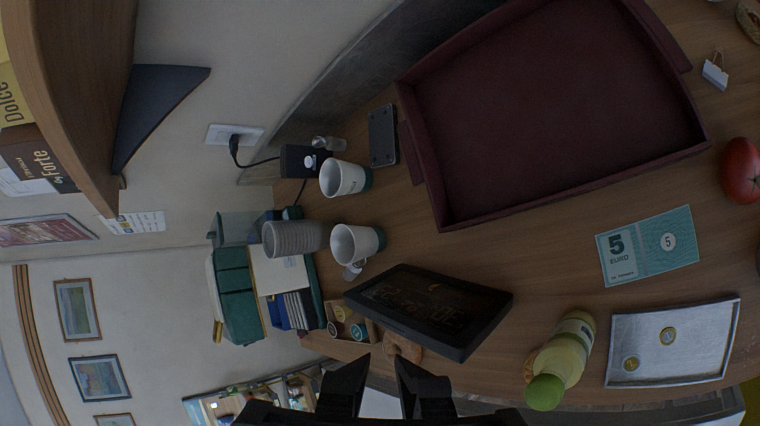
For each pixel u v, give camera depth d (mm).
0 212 294
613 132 208
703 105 116
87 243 990
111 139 202
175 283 1684
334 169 503
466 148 352
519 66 277
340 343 635
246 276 564
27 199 355
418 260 437
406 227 452
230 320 513
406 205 448
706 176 130
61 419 657
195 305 1744
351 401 129
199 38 250
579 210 252
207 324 1764
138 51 220
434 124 387
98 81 123
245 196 974
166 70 266
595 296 239
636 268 202
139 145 244
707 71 93
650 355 174
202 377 1612
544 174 276
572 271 261
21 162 112
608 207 226
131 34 175
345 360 626
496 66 300
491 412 348
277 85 406
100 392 1027
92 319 1175
